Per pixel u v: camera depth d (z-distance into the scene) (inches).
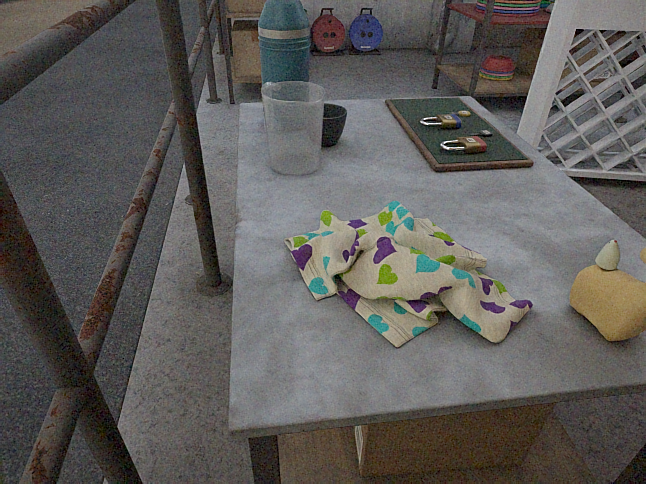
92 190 73.87
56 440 21.10
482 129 38.62
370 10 144.77
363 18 141.90
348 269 21.09
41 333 20.89
